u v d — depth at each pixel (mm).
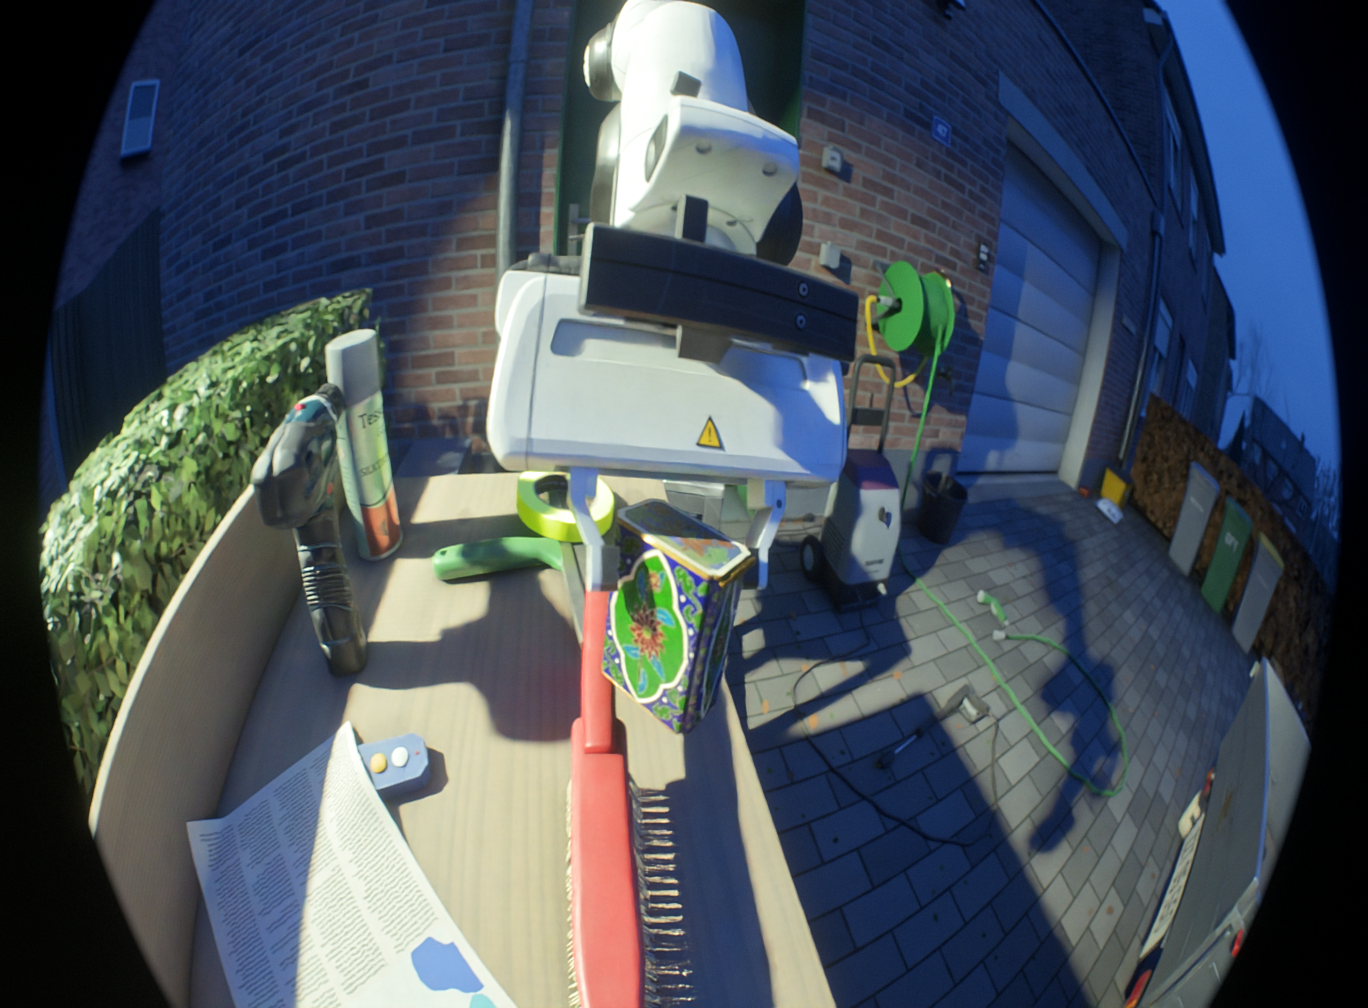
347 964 126
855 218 1778
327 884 158
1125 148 1899
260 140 871
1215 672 1127
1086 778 990
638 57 226
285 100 864
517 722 312
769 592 1811
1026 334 2702
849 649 1587
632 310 155
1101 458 3293
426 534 469
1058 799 965
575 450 199
